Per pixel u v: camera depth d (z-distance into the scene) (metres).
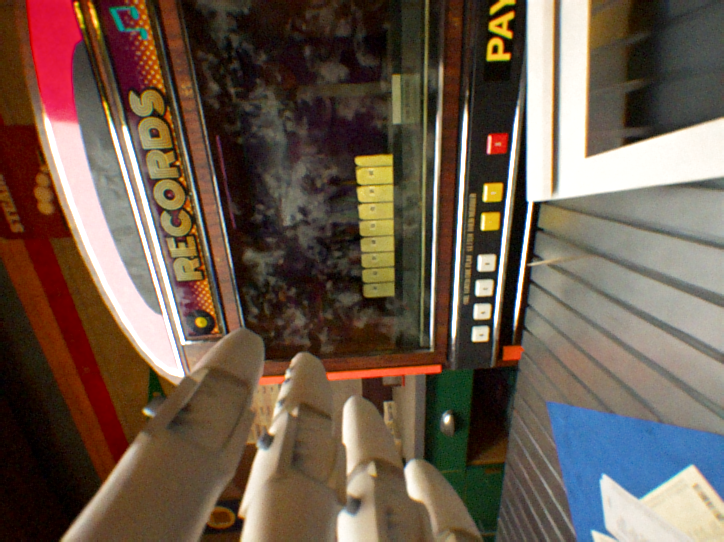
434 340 0.725
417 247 0.712
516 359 0.760
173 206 0.607
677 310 0.329
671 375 0.350
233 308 0.681
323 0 0.800
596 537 0.465
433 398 0.963
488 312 0.670
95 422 1.579
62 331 1.408
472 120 0.552
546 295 0.553
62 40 0.509
